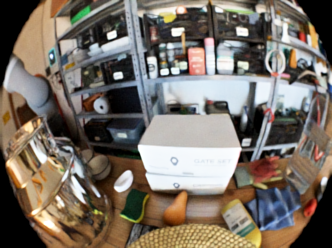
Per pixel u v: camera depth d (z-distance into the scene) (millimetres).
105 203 321
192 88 1255
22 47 738
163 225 308
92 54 893
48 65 1340
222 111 1111
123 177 452
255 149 986
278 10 409
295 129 850
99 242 228
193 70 804
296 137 837
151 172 367
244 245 151
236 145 265
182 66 873
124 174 463
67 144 254
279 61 598
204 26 723
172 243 201
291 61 656
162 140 320
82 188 232
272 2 385
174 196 394
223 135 302
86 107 1214
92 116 1187
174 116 416
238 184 368
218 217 302
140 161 556
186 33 766
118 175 493
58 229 130
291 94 982
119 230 291
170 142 309
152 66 842
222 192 362
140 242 206
